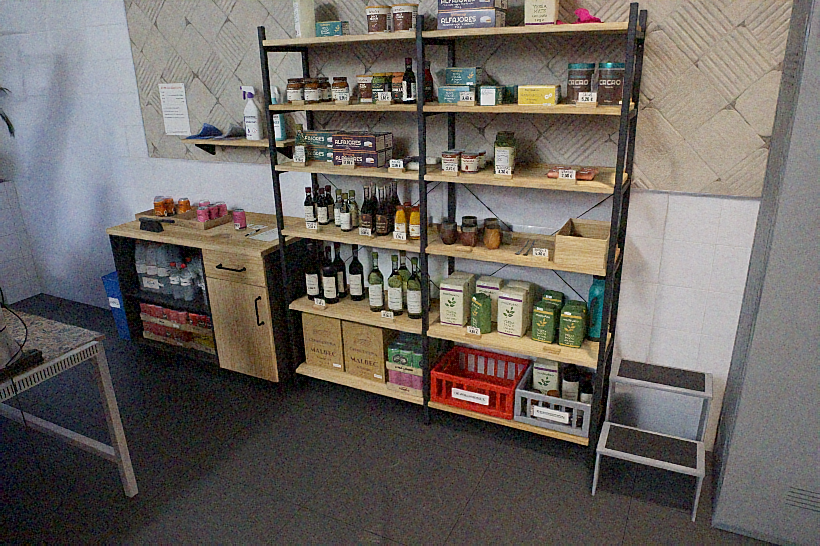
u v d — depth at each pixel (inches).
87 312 168.14
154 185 143.93
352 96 110.00
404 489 94.79
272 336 117.01
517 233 103.65
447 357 112.78
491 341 99.74
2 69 157.41
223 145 129.54
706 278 92.66
